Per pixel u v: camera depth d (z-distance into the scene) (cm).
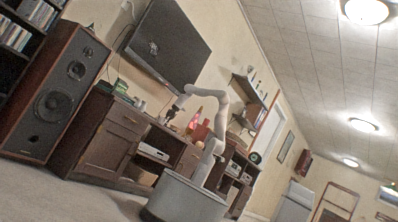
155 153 250.0
